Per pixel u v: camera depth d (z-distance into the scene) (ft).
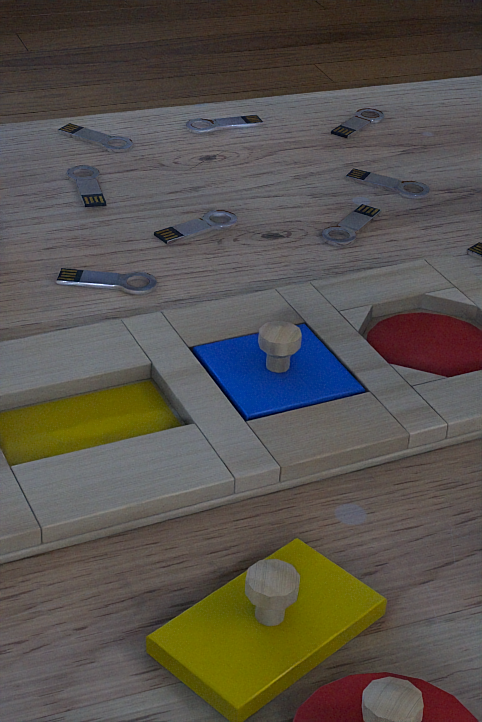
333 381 1.764
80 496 1.541
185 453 1.621
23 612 1.438
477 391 1.768
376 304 1.951
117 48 9.835
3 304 1.972
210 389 1.739
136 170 2.383
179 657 1.354
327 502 1.622
